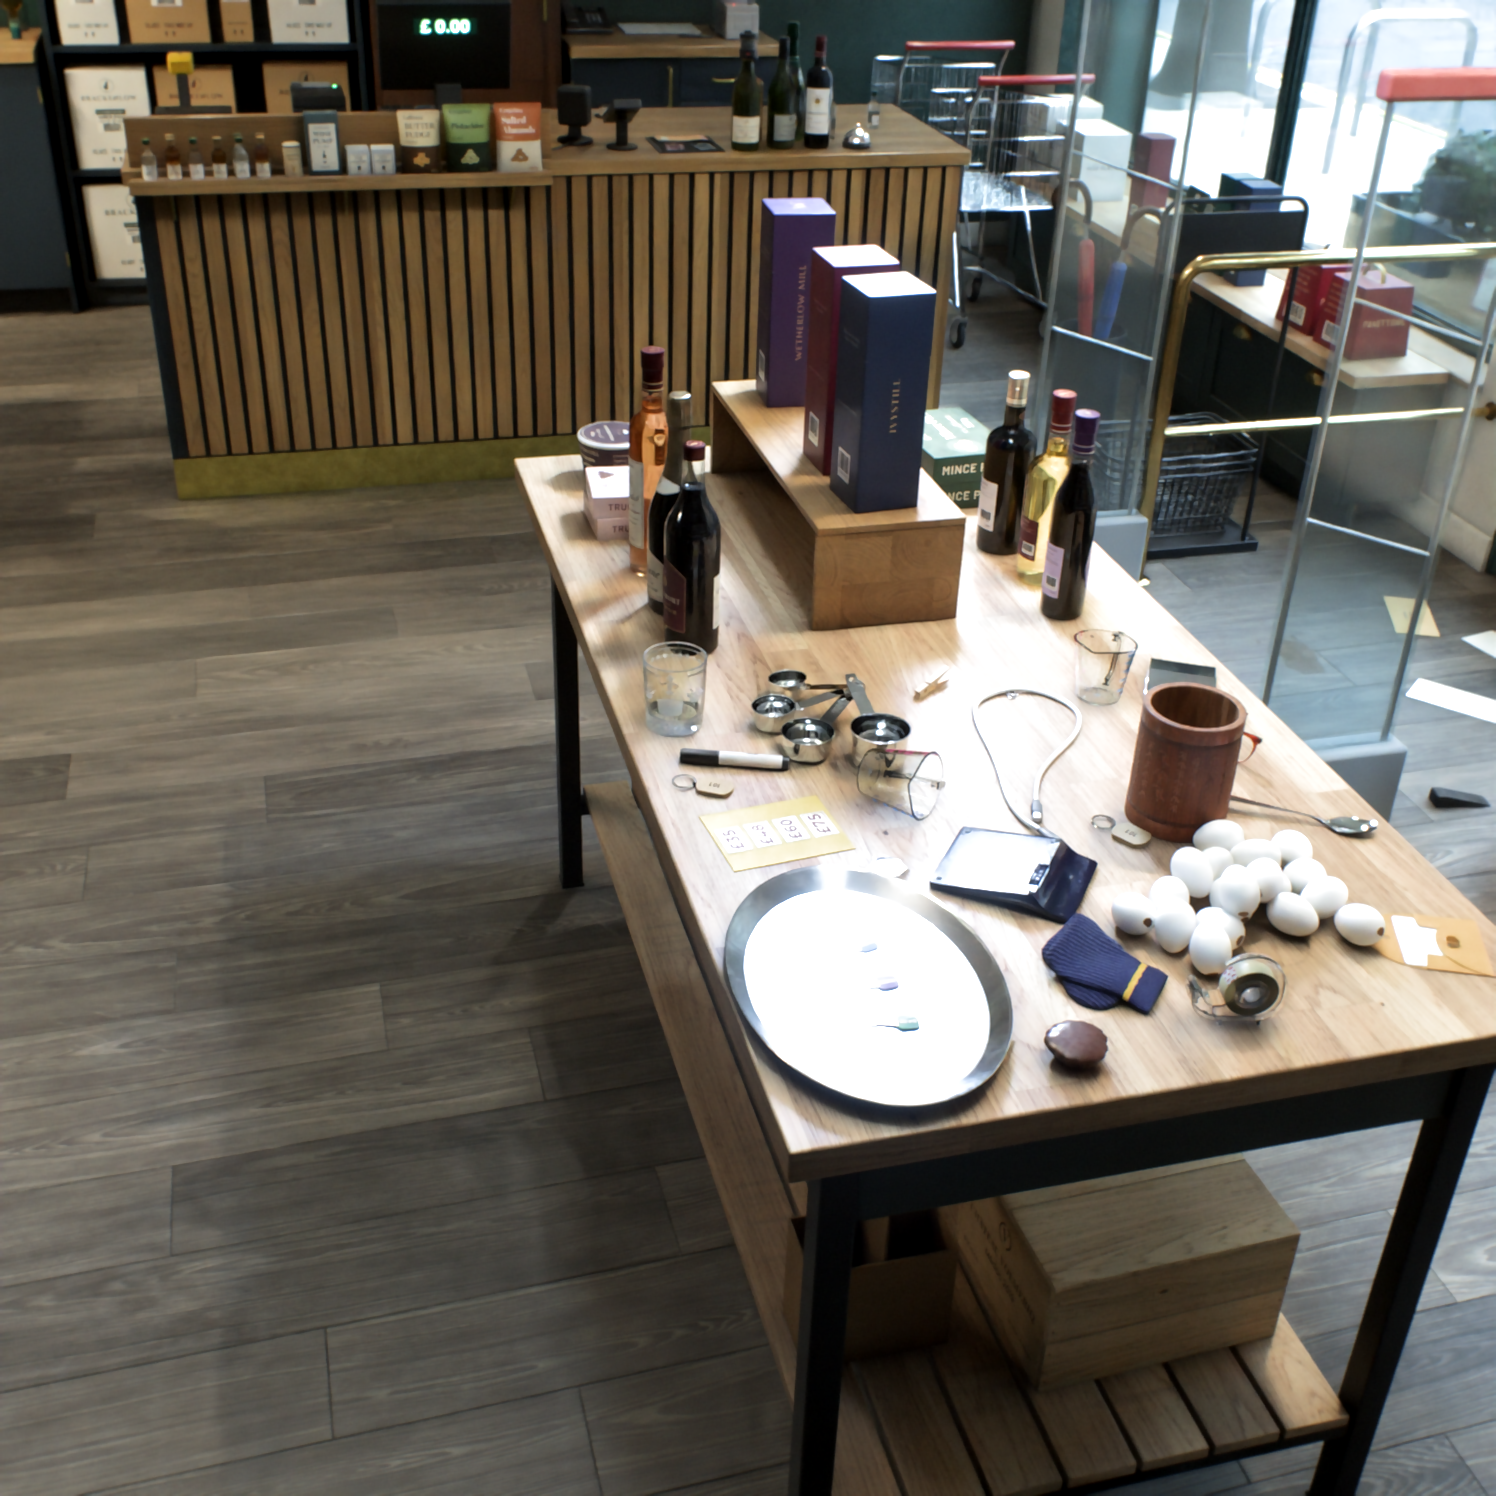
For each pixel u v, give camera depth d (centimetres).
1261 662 431.4
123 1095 284.1
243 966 314.1
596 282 494.3
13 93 595.9
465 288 485.4
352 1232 260.4
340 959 316.8
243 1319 245.8
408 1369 239.4
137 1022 299.9
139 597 440.8
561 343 500.6
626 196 484.2
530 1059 295.2
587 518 278.8
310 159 449.3
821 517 242.6
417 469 509.5
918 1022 172.8
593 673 239.3
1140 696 234.2
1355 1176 277.9
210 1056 293.0
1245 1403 214.2
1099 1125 166.4
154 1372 237.5
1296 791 214.4
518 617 438.5
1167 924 183.7
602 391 511.2
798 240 267.0
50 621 427.8
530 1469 226.4
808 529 278.6
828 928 186.1
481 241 480.0
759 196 494.1
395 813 359.1
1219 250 440.8
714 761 214.2
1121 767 217.9
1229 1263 212.6
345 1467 225.7
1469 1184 277.3
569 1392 237.0
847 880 192.5
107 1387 235.1
